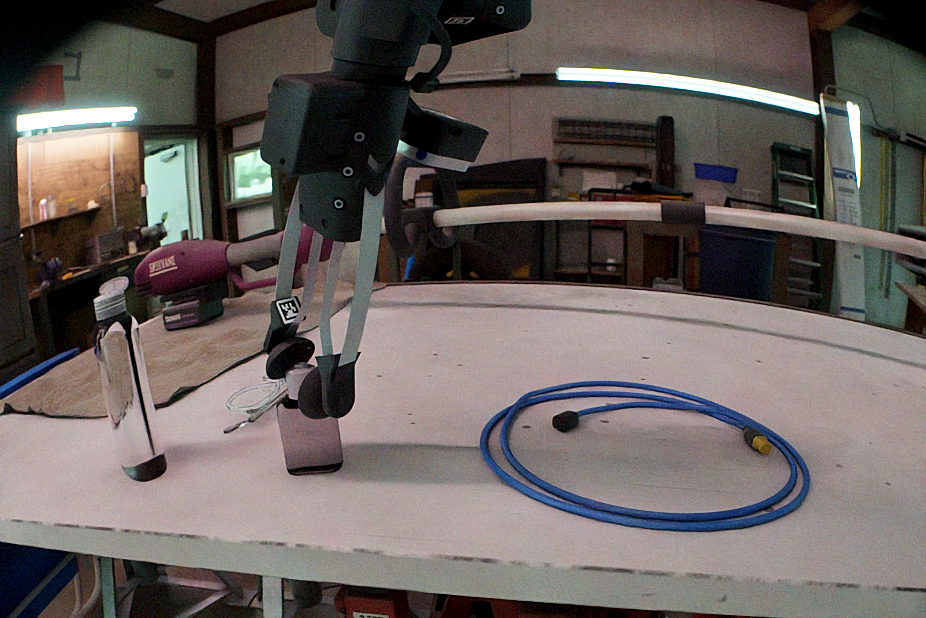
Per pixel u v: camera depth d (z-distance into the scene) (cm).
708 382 60.6
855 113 354.3
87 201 329.6
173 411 58.8
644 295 105.5
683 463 43.8
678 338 76.8
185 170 477.7
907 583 30.5
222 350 75.0
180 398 62.6
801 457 43.9
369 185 26.6
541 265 503.9
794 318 97.6
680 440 47.4
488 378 61.0
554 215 73.9
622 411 52.7
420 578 35.4
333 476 43.2
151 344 90.6
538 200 474.1
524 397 53.0
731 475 42.2
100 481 45.1
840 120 358.4
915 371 74.0
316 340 79.7
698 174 249.7
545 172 479.1
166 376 69.9
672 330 80.8
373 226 28.7
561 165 474.4
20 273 129.3
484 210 76.3
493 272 335.5
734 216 65.9
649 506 38.5
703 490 40.3
